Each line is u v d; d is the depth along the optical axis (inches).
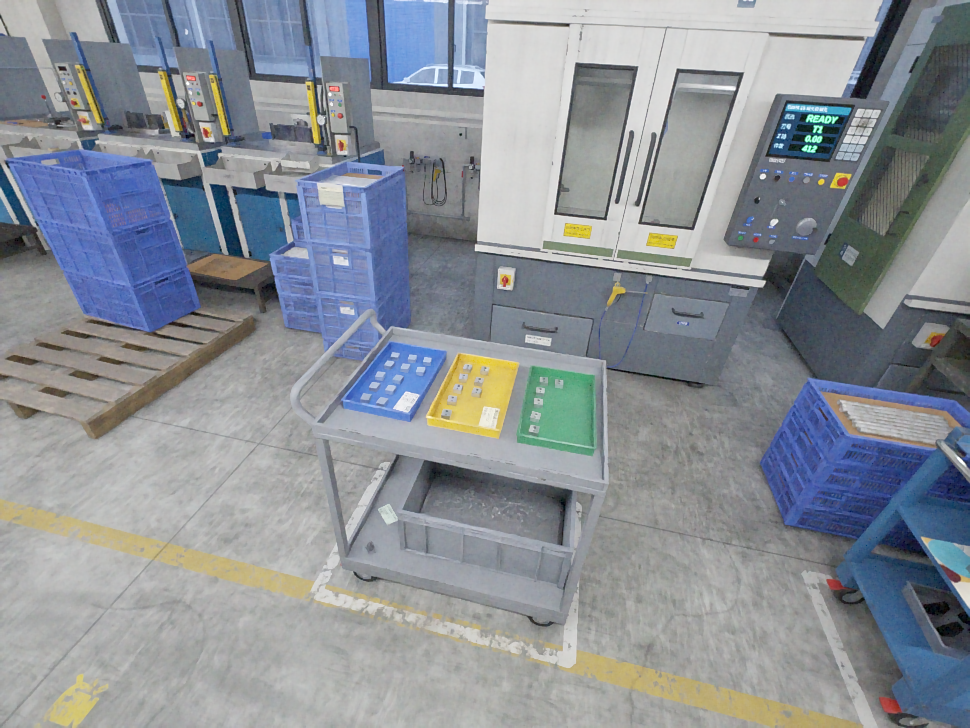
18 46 156.14
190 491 79.60
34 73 161.81
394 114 178.67
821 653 62.36
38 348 104.93
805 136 74.24
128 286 106.04
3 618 60.71
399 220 113.65
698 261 96.37
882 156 108.48
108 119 138.33
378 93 175.82
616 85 108.33
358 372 57.21
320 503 78.90
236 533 73.17
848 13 71.05
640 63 79.01
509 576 62.39
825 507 76.25
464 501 70.43
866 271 103.08
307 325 126.59
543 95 86.18
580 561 50.91
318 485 82.17
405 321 130.59
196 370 109.31
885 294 97.23
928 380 98.98
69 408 88.45
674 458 92.68
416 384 57.00
